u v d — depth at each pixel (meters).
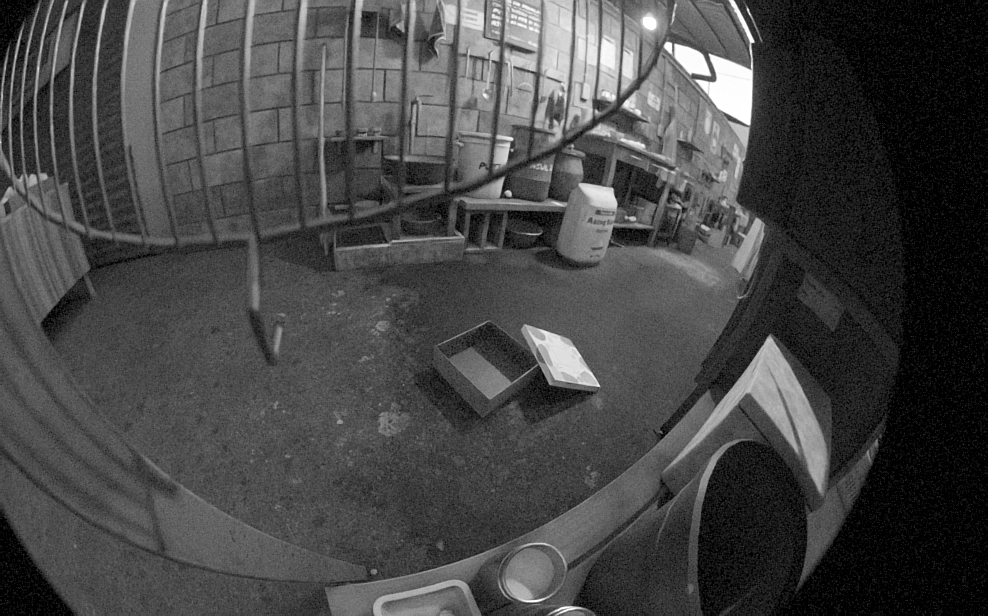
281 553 0.101
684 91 1.740
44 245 0.424
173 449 0.448
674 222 2.034
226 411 0.600
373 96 1.262
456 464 0.565
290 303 1.054
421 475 0.538
